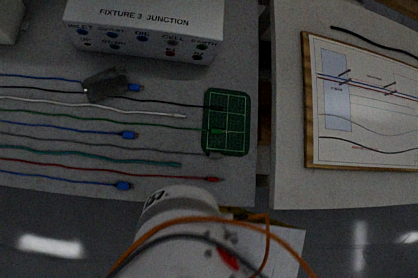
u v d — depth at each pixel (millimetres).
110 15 533
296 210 1545
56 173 589
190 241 147
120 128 642
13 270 1148
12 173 562
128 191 619
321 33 769
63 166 593
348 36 795
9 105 590
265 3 1163
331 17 793
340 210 1610
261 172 1330
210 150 677
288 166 663
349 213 1621
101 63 660
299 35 747
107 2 537
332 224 1580
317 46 736
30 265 1178
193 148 671
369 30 827
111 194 609
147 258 142
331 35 777
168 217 178
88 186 601
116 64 668
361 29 817
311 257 1510
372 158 710
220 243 151
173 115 667
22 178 568
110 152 626
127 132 635
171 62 700
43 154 590
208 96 702
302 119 696
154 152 649
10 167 566
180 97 688
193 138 676
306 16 769
